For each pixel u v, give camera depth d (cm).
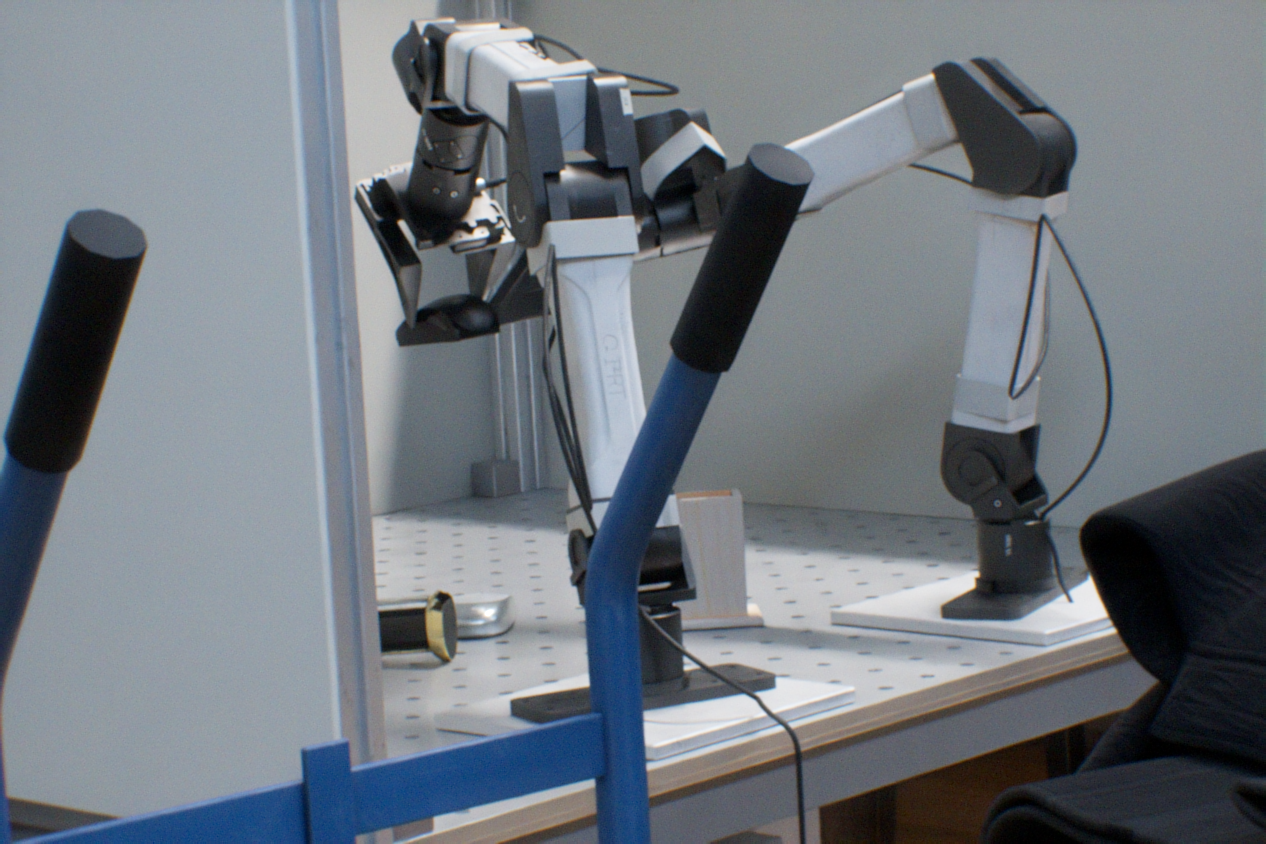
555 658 295.7
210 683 238.0
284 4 224.6
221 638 236.7
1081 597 303.0
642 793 168.2
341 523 229.9
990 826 193.5
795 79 364.1
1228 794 189.6
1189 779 192.0
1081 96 340.4
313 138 226.7
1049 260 345.4
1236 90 328.6
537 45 287.3
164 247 235.6
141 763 244.1
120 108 236.8
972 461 300.3
